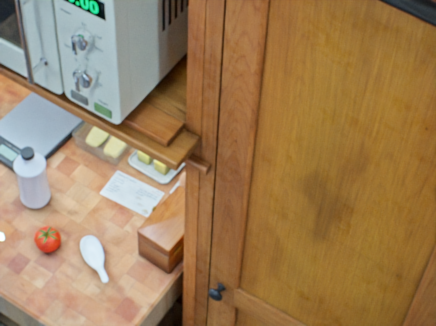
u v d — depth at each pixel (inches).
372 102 51.51
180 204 81.46
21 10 55.37
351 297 66.05
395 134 52.20
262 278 71.20
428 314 61.57
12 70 65.31
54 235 81.69
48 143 88.50
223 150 62.07
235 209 66.13
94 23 55.04
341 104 53.06
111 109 60.37
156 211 80.93
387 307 64.35
